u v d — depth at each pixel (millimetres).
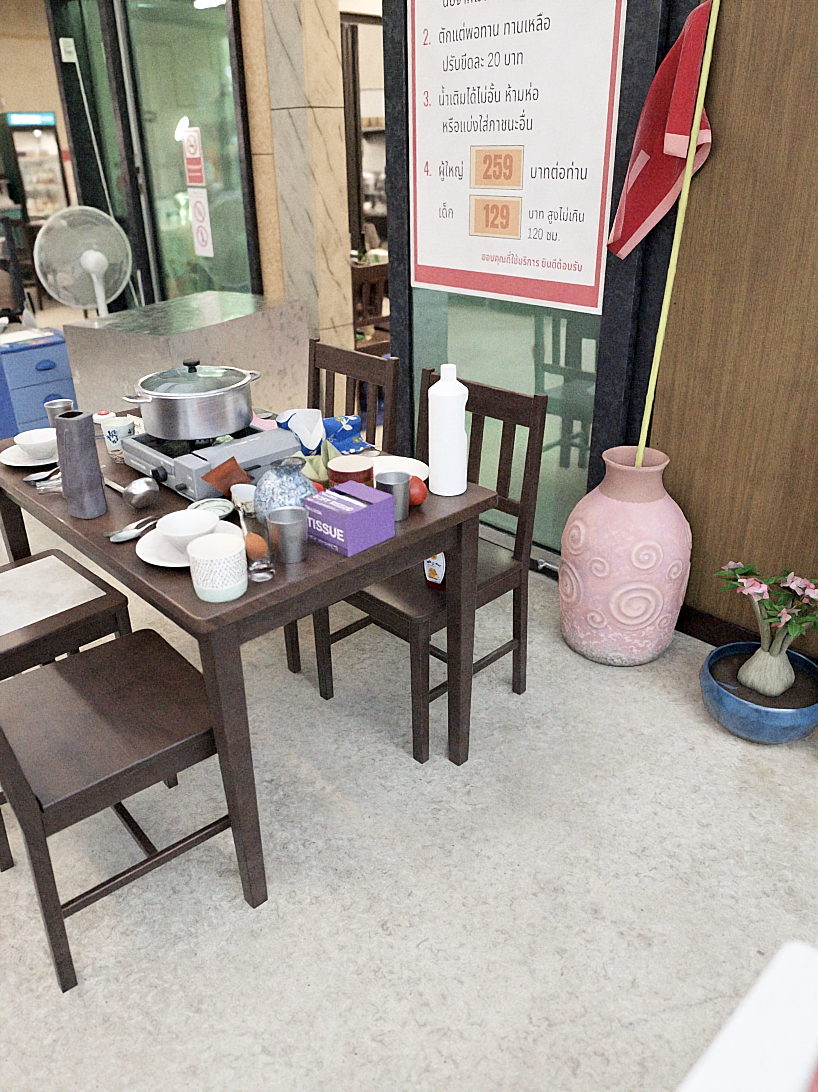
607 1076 1380
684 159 2137
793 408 2145
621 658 2429
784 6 1852
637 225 2263
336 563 1492
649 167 2192
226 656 1421
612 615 2355
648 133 2144
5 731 1539
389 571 1673
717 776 2035
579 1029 1457
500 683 2404
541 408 1982
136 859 1828
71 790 1395
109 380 3217
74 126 4939
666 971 1556
